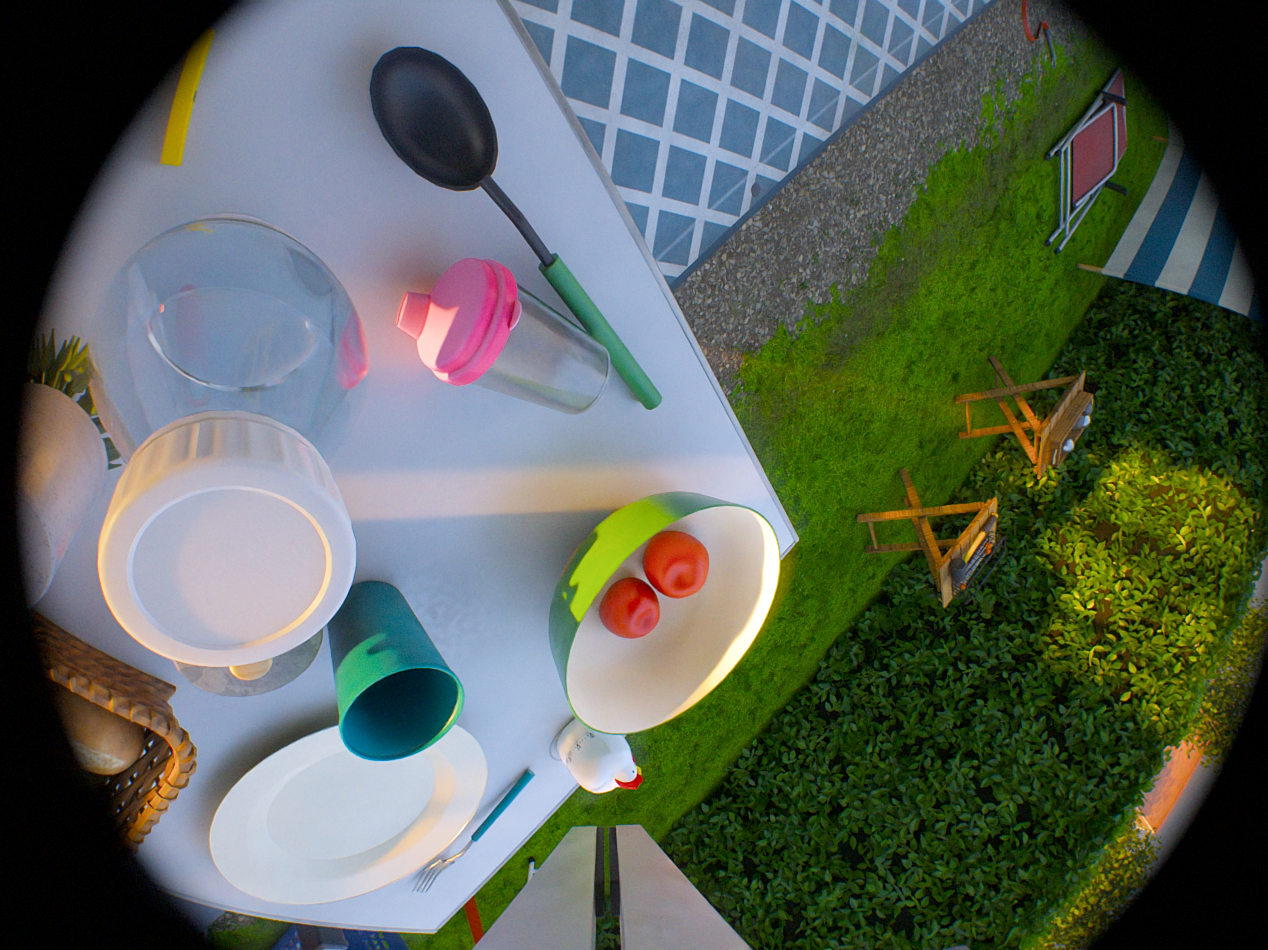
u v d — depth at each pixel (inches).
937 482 106.85
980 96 66.90
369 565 15.52
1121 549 93.38
